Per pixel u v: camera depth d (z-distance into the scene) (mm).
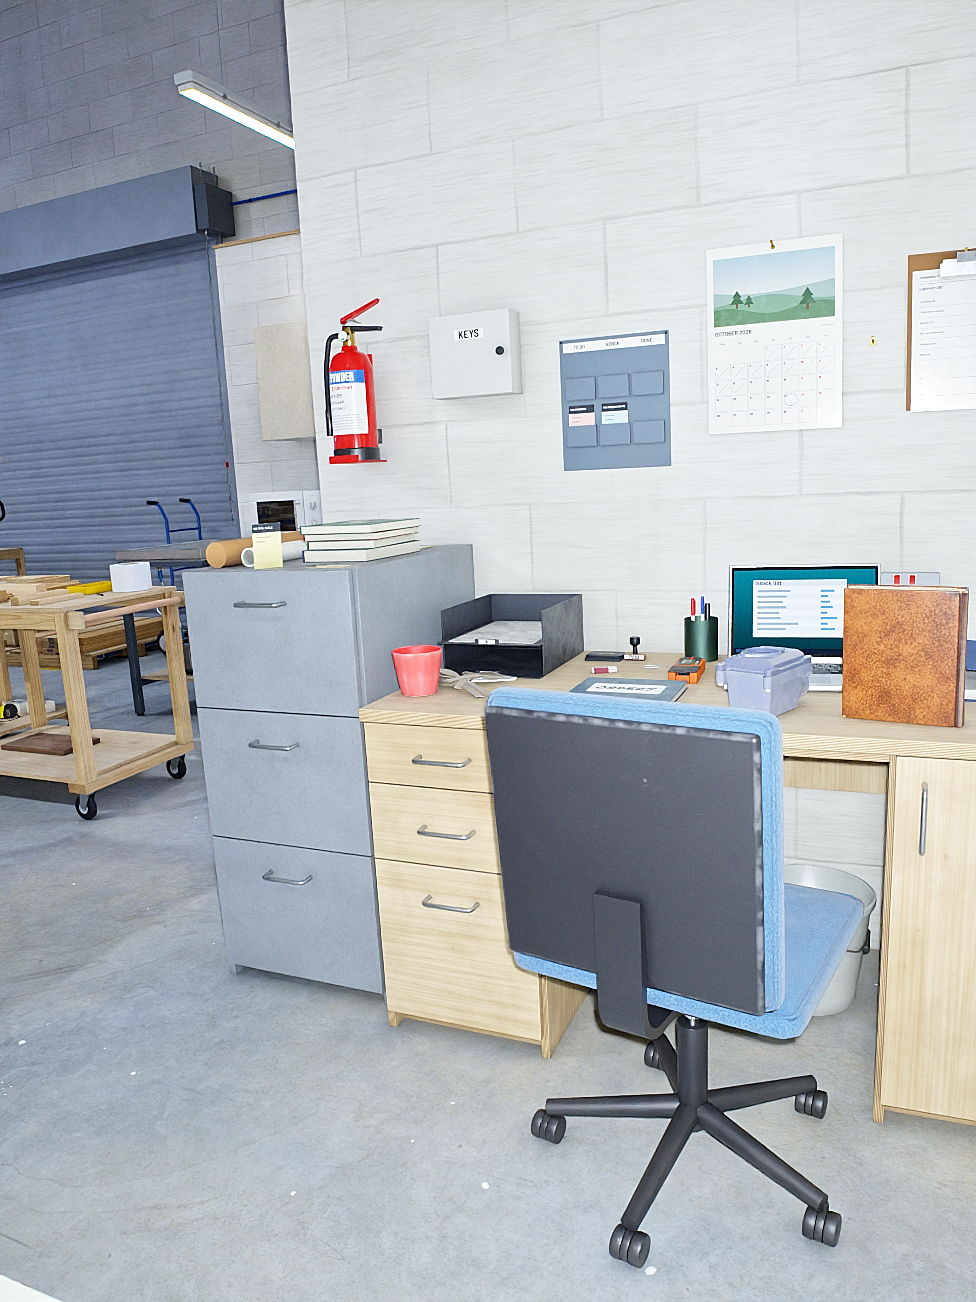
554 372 2330
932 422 2022
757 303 2110
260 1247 1470
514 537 2457
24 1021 2152
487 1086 1854
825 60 1962
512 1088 1843
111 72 6963
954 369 1980
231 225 6764
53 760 3686
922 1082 1617
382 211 2423
